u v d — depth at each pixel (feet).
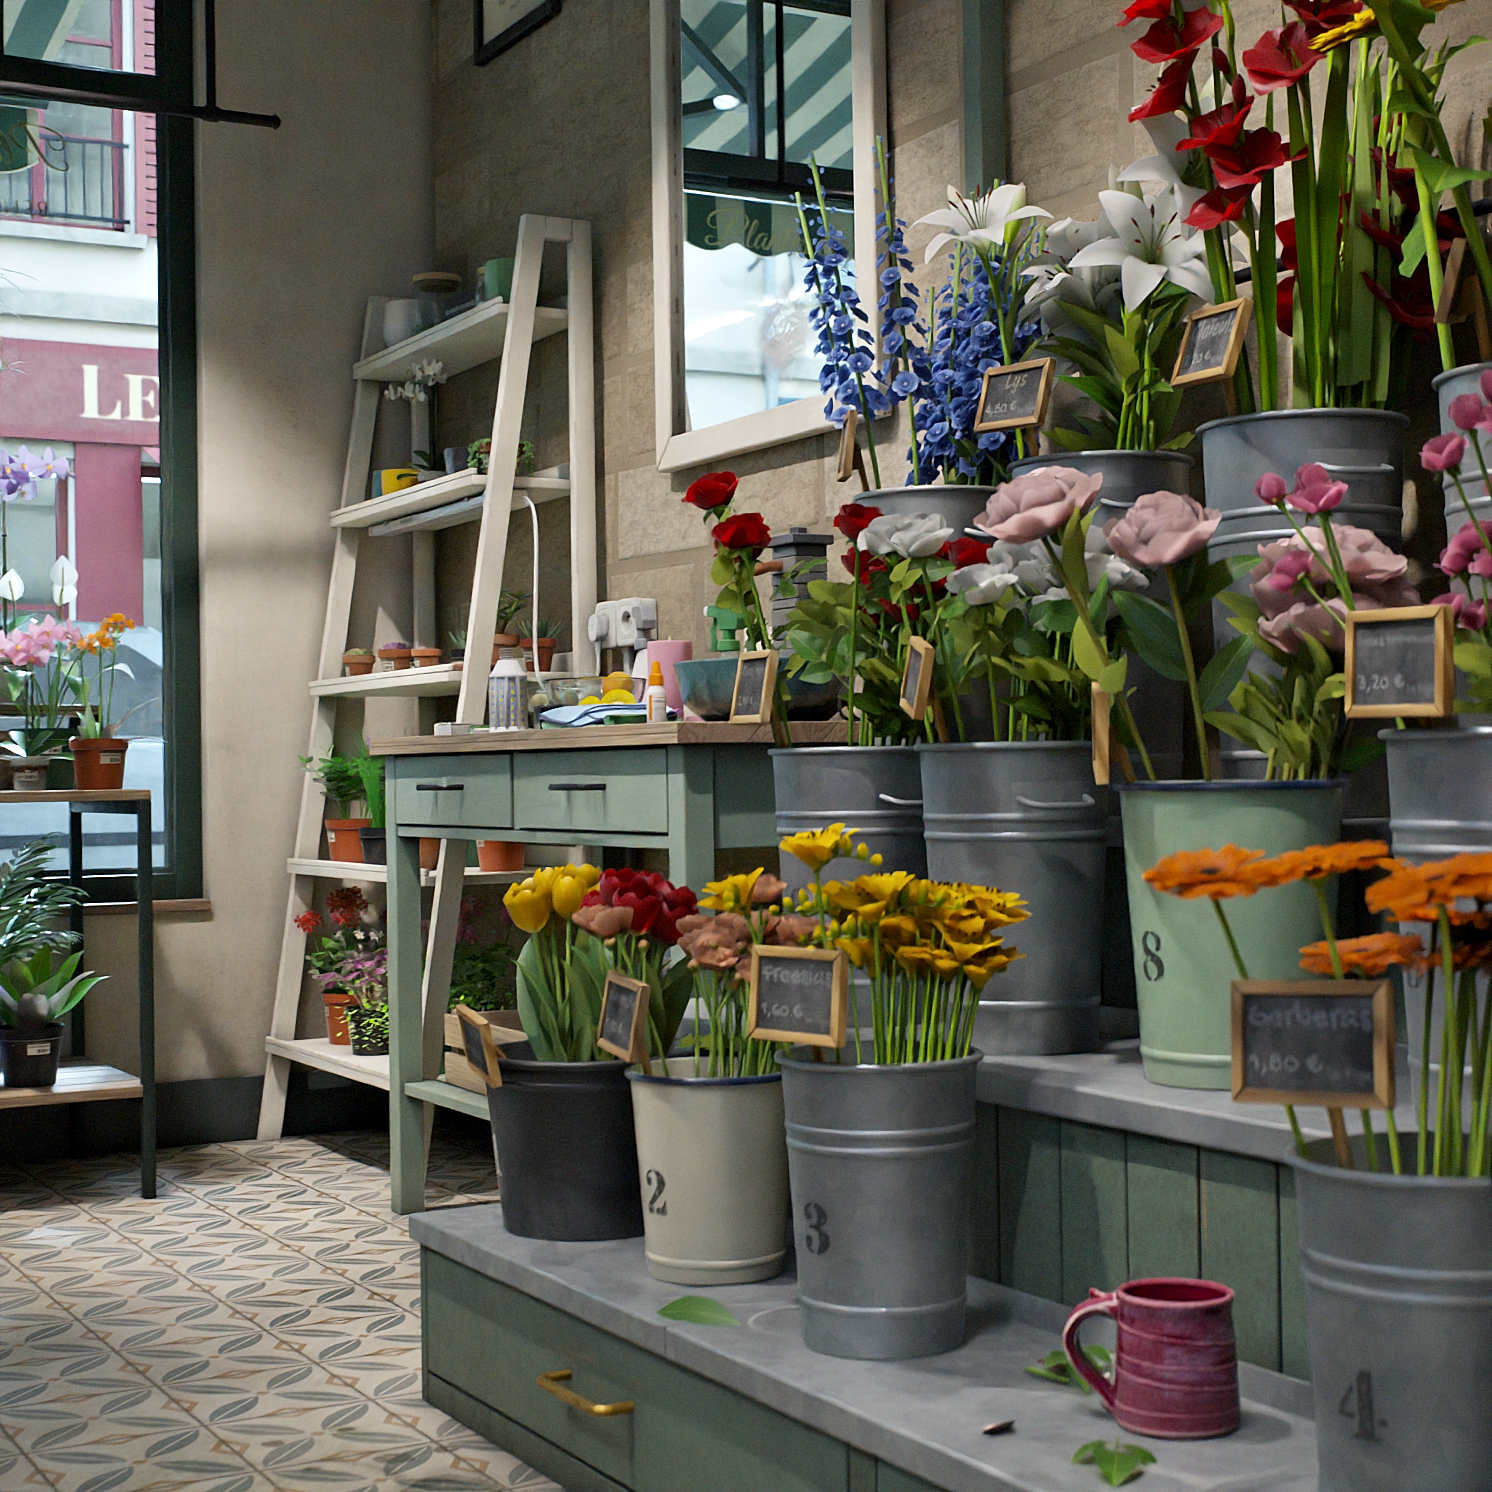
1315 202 7.235
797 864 8.412
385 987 14.429
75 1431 8.533
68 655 14.702
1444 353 6.760
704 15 12.526
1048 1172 6.887
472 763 11.691
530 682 13.675
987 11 10.056
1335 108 7.176
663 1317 7.137
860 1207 6.559
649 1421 7.199
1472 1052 5.038
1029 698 7.430
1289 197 8.664
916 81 10.846
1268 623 6.892
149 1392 9.061
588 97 13.932
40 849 14.368
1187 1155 6.335
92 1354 9.674
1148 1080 6.801
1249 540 7.455
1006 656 8.024
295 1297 10.678
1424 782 5.742
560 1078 8.255
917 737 9.250
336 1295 10.706
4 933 14.627
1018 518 6.411
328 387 15.747
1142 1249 6.506
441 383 16.010
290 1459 8.142
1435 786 5.713
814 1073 6.606
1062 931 7.451
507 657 11.660
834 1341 6.624
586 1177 8.284
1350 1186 4.727
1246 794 6.520
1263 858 6.530
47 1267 11.418
